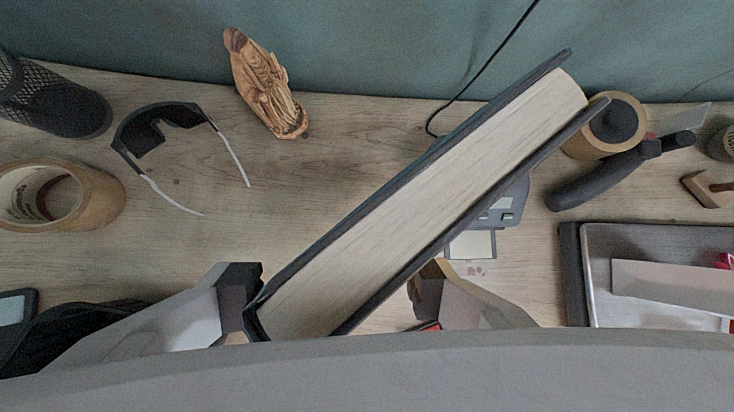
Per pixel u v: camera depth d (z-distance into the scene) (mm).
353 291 87
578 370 52
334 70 414
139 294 409
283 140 452
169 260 417
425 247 94
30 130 423
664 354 58
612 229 427
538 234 474
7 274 402
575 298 435
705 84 480
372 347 52
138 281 411
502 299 82
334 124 463
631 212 493
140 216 421
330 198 449
